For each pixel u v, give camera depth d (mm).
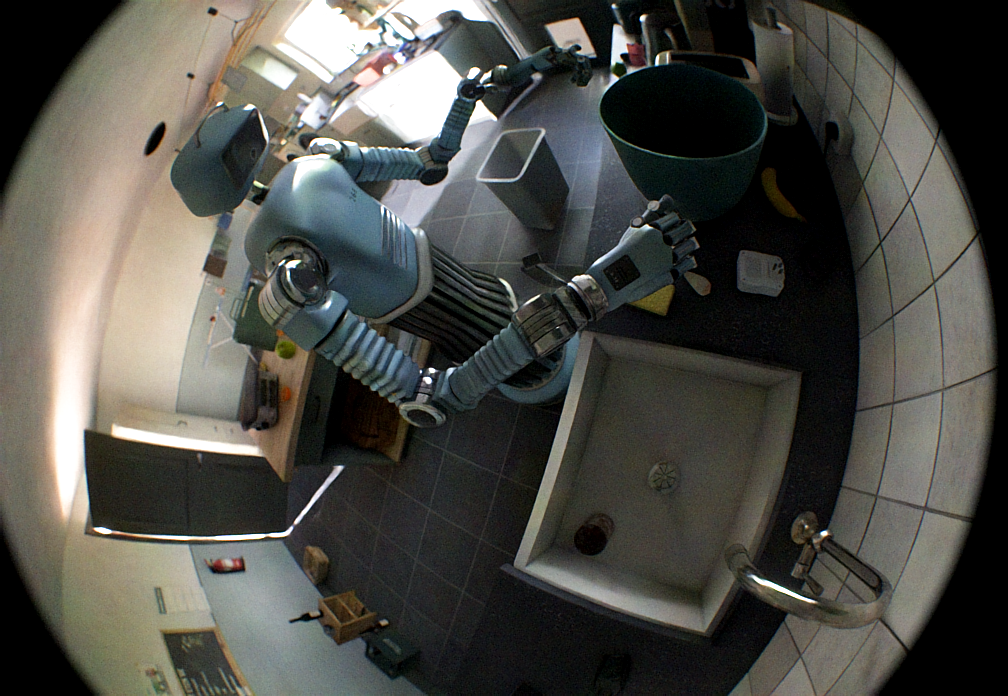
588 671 414
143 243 2287
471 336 938
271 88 2085
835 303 321
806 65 191
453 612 1553
